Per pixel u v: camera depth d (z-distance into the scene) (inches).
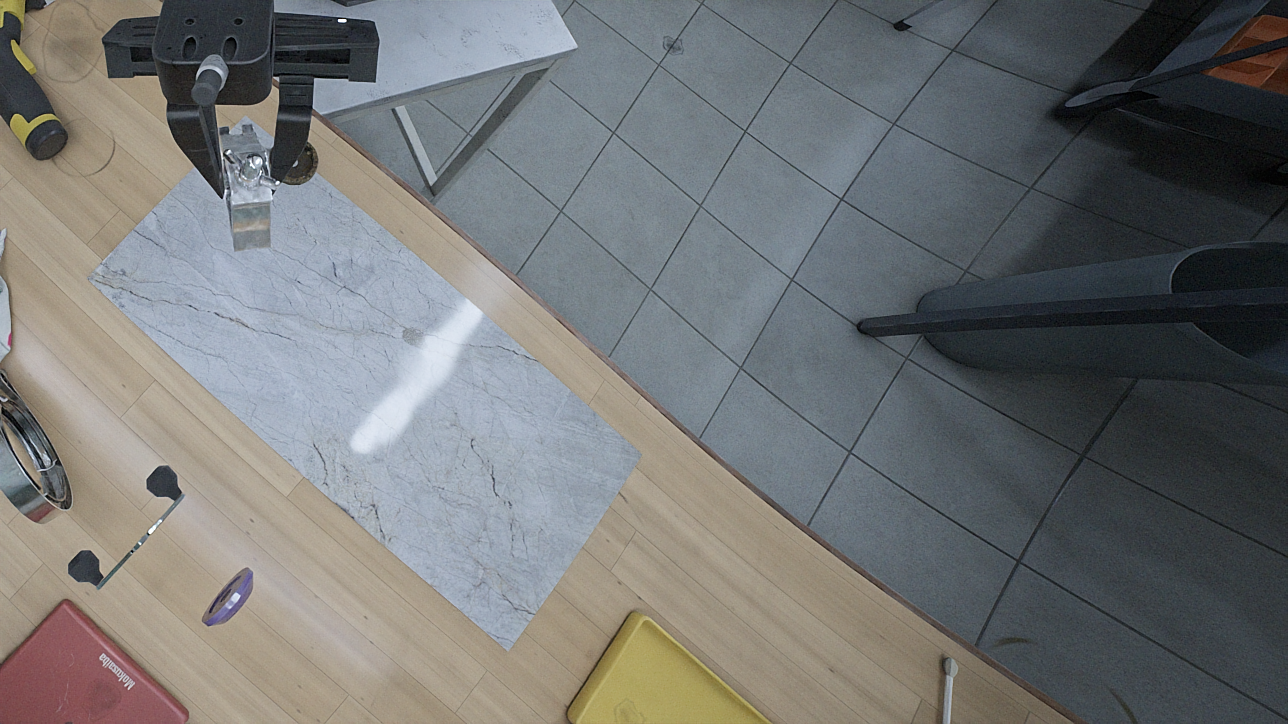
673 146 57.35
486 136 36.95
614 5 61.80
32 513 16.08
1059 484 49.13
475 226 54.97
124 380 20.42
